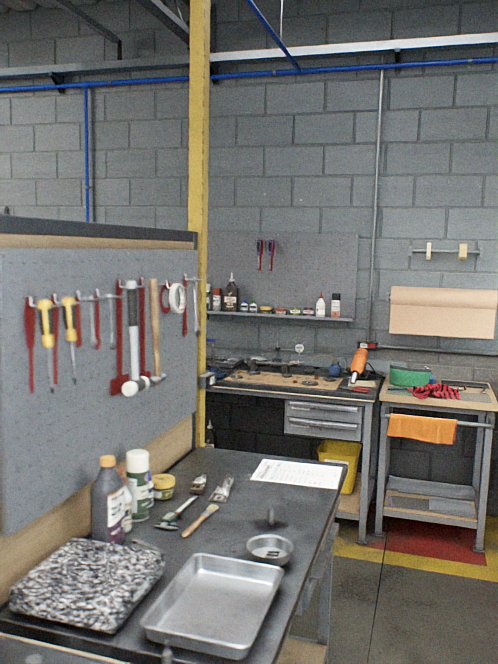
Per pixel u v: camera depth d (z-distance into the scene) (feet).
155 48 13.751
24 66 14.745
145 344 6.189
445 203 12.403
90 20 12.369
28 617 4.225
